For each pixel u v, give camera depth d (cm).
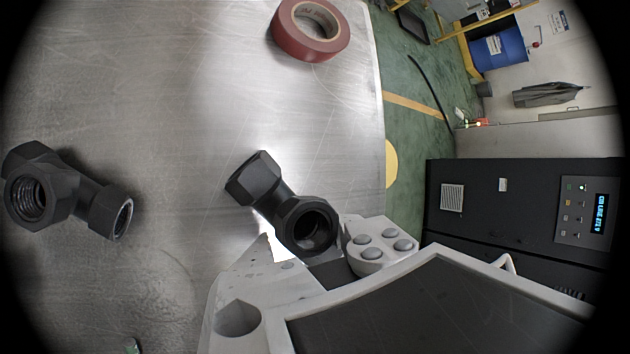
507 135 126.9
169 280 10.2
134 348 7.6
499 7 142.4
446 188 133.3
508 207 86.4
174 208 10.6
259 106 12.7
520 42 135.3
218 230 11.8
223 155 11.9
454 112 185.4
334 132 15.2
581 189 44.6
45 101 5.6
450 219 130.4
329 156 15.1
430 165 152.2
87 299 6.9
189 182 11.0
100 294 7.5
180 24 9.7
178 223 10.7
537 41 137.7
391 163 101.0
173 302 10.2
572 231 47.2
